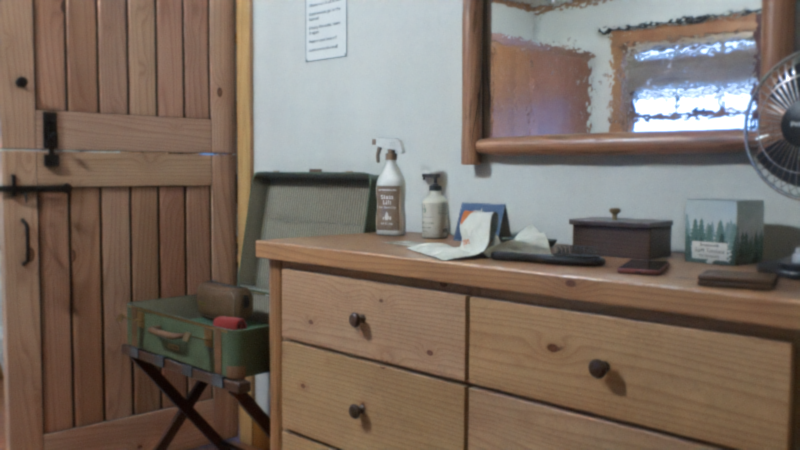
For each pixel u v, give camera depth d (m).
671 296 1.278
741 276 1.264
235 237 3.069
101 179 2.700
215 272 3.018
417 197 2.406
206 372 2.201
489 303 1.560
